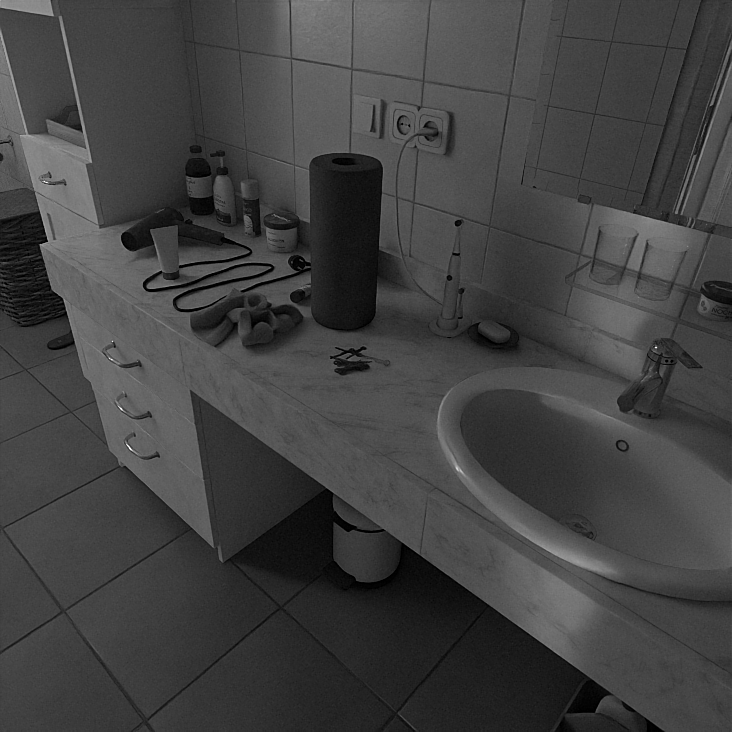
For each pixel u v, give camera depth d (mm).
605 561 753
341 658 1490
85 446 2102
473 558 855
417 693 1424
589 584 785
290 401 1043
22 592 1611
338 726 1355
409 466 917
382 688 1431
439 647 1524
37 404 2290
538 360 1186
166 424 1542
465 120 1182
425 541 918
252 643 1514
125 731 1330
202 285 1407
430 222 1338
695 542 943
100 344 1644
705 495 923
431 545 911
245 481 1643
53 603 1587
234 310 1232
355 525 1529
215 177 1827
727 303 899
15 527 1793
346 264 1170
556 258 1164
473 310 1326
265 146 1616
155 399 1527
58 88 1849
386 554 1602
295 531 1820
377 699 1409
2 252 2553
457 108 1184
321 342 1212
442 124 1209
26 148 1839
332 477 1030
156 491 1807
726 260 964
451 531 865
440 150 1235
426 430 991
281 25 1411
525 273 1224
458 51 1136
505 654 1515
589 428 1042
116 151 1655
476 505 854
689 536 953
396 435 977
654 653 697
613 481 1044
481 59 1112
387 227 1430
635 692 741
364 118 1331
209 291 1382
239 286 1410
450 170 1250
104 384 1751
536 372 1109
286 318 1226
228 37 1549
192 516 1677
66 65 1841
